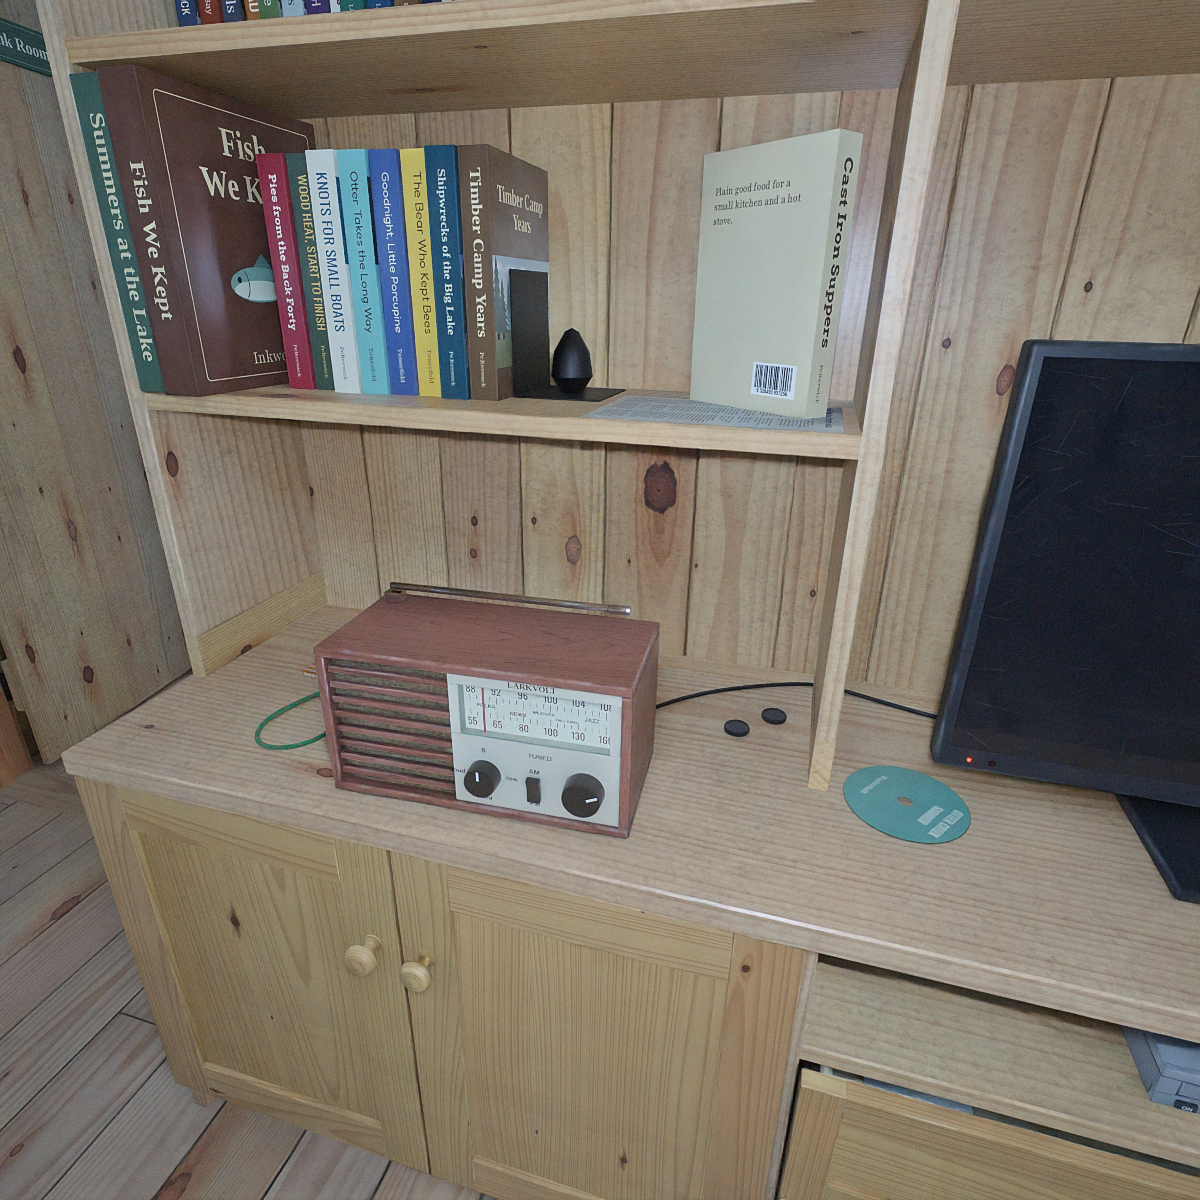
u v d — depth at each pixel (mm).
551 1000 713
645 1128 746
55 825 1557
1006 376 771
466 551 1041
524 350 800
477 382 759
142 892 831
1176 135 662
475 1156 852
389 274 746
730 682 938
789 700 899
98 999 1178
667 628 997
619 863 635
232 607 955
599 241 835
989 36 564
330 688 671
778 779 750
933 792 732
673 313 841
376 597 1118
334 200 725
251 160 778
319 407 737
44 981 1207
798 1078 901
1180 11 509
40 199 1602
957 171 718
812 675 960
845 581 647
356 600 1131
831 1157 673
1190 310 706
